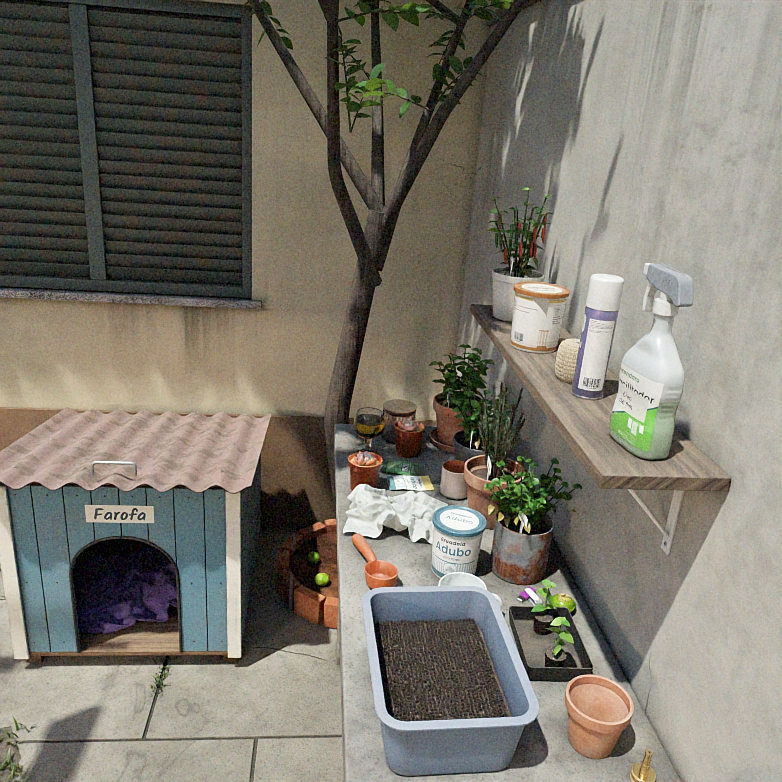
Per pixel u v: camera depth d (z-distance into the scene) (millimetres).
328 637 2580
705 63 1106
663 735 1164
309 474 3150
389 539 1662
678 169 1179
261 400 3018
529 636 1374
